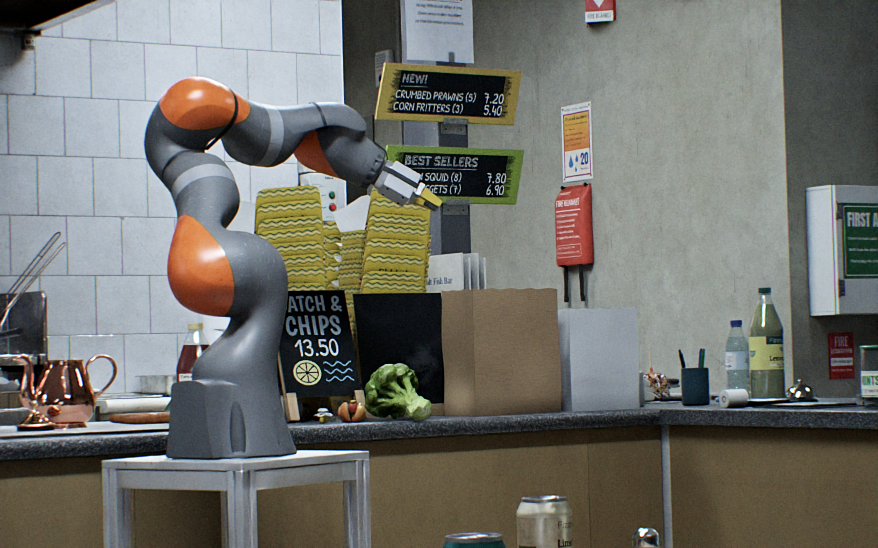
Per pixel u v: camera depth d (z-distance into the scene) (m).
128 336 7.015
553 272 8.142
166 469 3.879
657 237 7.575
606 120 7.839
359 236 5.072
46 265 6.692
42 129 6.877
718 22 7.274
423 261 5.128
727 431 4.814
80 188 6.943
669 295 7.516
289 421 4.669
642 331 7.654
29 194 6.841
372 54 9.352
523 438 4.798
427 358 5.013
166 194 7.118
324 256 4.989
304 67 7.444
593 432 4.911
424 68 5.458
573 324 4.960
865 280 6.956
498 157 5.577
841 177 7.115
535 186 8.246
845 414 4.434
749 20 7.132
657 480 5.012
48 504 4.145
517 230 8.357
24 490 4.118
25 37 6.799
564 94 8.073
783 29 6.997
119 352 6.994
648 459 5.000
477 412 4.782
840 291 6.877
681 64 7.452
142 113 7.082
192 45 7.200
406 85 5.424
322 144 4.472
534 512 2.359
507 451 4.771
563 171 8.074
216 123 4.234
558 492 4.846
